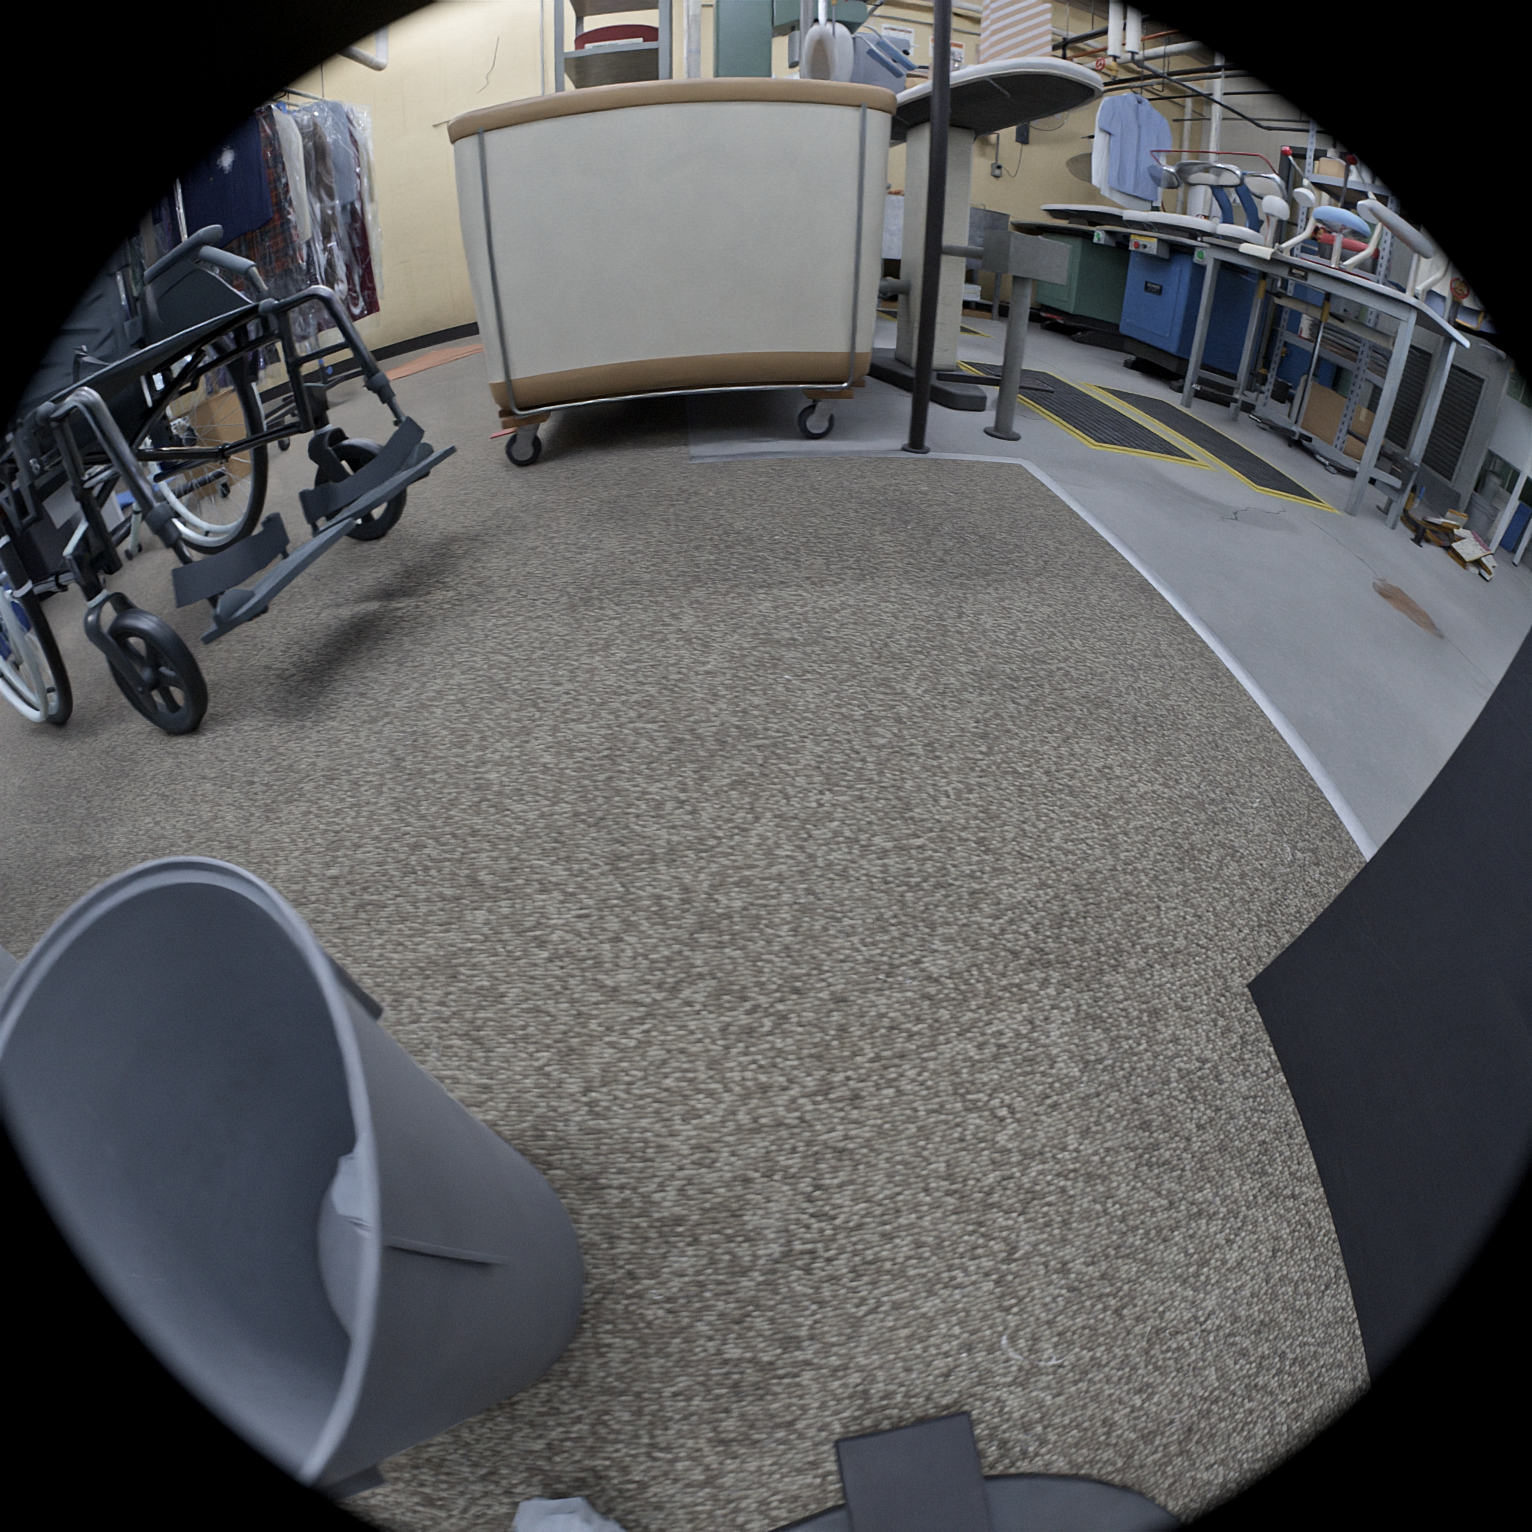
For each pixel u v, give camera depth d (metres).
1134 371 2.553
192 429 0.815
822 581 0.796
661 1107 0.374
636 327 0.946
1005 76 0.636
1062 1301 0.275
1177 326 2.052
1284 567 0.967
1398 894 0.264
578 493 1.020
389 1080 0.158
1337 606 0.885
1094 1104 0.366
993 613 0.757
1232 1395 0.198
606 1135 0.359
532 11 1.605
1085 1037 0.401
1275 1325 0.225
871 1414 0.235
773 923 0.470
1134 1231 0.300
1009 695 0.649
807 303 0.950
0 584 0.460
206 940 0.193
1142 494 1.125
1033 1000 0.423
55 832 0.488
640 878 0.495
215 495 1.448
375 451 0.832
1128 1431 0.200
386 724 0.618
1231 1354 0.220
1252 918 0.457
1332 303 1.564
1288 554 1.020
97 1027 0.157
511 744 0.596
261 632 0.774
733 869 0.502
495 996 0.421
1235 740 0.612
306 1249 0.258
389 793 0.551
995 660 0.690
